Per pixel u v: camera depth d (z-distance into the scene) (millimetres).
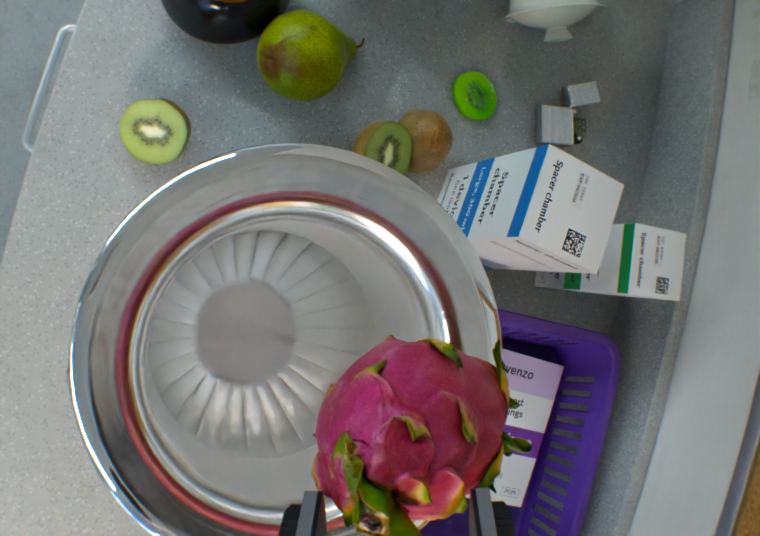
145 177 581
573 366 690
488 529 233
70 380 327
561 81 709
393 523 238
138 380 348
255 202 359
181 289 510
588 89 705
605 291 591
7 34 1340
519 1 627
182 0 537
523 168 527
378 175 374
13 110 1353
